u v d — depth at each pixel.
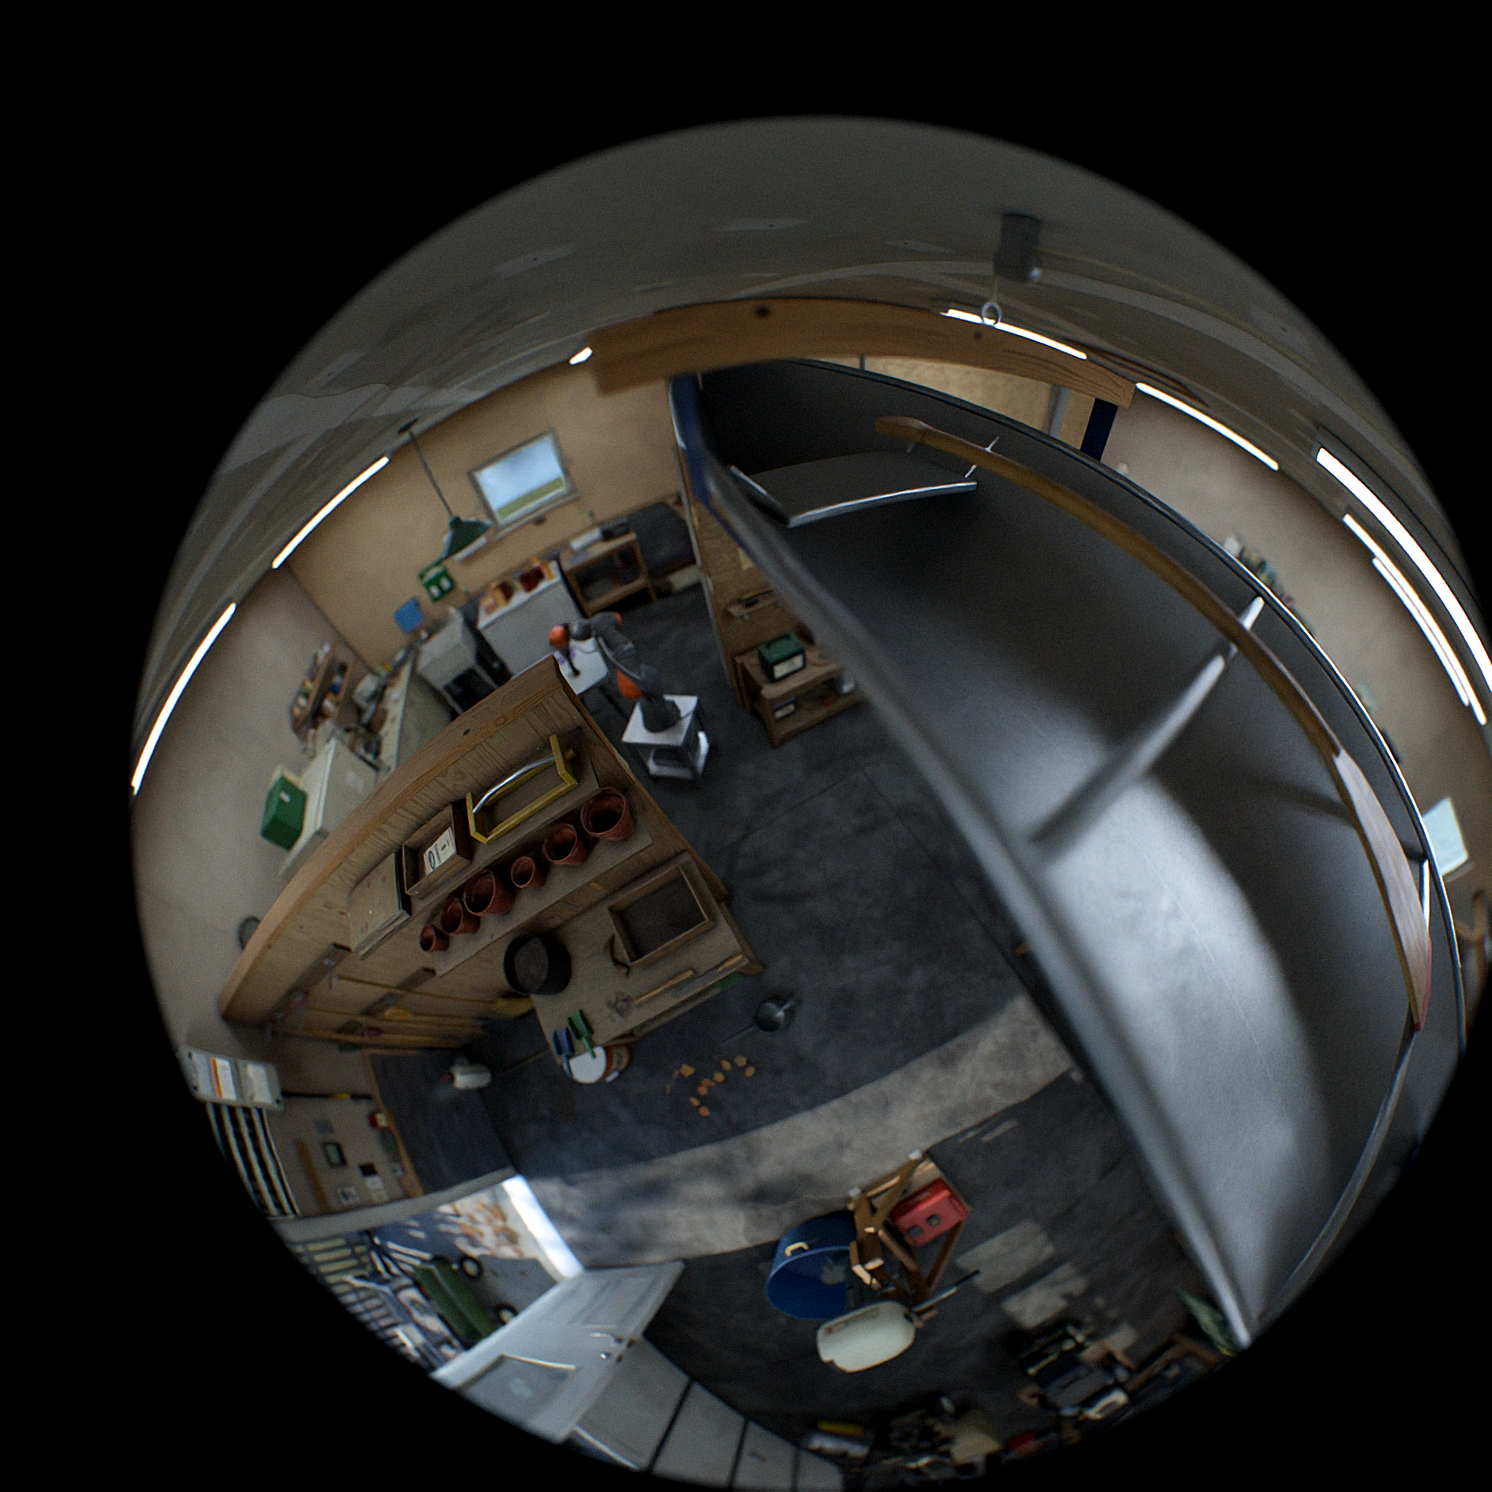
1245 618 0.332
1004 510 0.669
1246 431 0.750
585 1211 1.563
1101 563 0.593
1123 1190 1.508
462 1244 1.128
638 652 3.632
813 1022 2.246
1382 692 1.110
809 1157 1.862
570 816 1.186
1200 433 1.564
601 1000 1.500
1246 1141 0.279
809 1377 0.900
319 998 0.759
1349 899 0.333
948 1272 1.399
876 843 2.746
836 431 0.780
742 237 0.202
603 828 1.167
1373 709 1.262
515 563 3.028
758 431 0.885
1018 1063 2.068
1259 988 0.405
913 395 0.624
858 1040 2.193
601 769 1.124
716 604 2.355
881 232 0.191
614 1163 1.773
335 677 1.845
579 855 1.103
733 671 2.903
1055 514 0.608
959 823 0.195
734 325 0.178
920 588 0.784
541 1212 1.492
